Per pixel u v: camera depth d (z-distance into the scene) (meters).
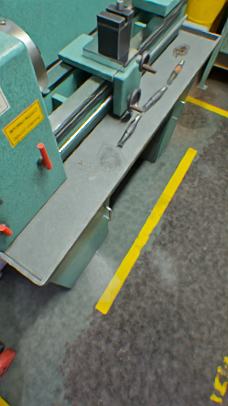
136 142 0.800
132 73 0.714
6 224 0.526
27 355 1.128
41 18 0.815
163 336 1.173
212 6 1.843
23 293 1.262
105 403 1.046
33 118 0.440
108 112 0.869
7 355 1.021
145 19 1.035
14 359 1.120
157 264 1.348
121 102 0.761
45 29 0.852
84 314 1.217
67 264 0.862
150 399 1.055
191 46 1.091
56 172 0.636
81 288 1.279
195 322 1.205
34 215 0.651
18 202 0.544
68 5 0.892
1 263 1.283
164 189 1.594
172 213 1.507
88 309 1.229
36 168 0.538
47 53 0.918
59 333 1.174
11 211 0.537
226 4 1.882
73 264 0.959
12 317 1.205
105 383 1.080
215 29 2.038
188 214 1.505
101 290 1.276
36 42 0.846
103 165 0.750
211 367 1.115
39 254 0.609
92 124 0.805
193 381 1.088
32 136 0.466
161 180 1.629
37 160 0.525
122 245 1.400
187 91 1.314
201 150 1.766
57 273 0.797
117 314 1.219
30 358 1.122
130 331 1.182
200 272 1.329
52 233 0.637
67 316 1.211
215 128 1.880
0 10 0.681
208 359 1.130
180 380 1.089
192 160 1.718
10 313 1.214
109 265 1.342
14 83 0.361
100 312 1.223
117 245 1.400
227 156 1.741
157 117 0.860
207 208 1.528
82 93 0.685
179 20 1.055
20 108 0.398
